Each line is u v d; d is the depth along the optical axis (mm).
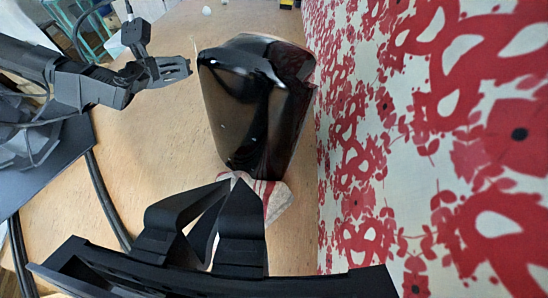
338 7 278
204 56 140
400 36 127
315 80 451
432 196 97
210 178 345
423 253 92
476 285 51
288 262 290
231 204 82
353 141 229
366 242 166
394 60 141
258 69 129
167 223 67
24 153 248
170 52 521
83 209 272
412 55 116
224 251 61
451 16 72
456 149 81
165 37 571
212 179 345
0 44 86
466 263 60
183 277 50
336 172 277
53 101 356
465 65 70
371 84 187
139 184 319
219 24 636
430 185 100
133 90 234
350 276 51
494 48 52
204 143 377
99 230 262
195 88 447
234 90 151
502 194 51
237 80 140
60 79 138
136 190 313
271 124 183
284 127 187
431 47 94
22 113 236
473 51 63
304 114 176
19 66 101
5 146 207
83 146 309
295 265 289
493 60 53
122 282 60
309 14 567
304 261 293
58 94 149
